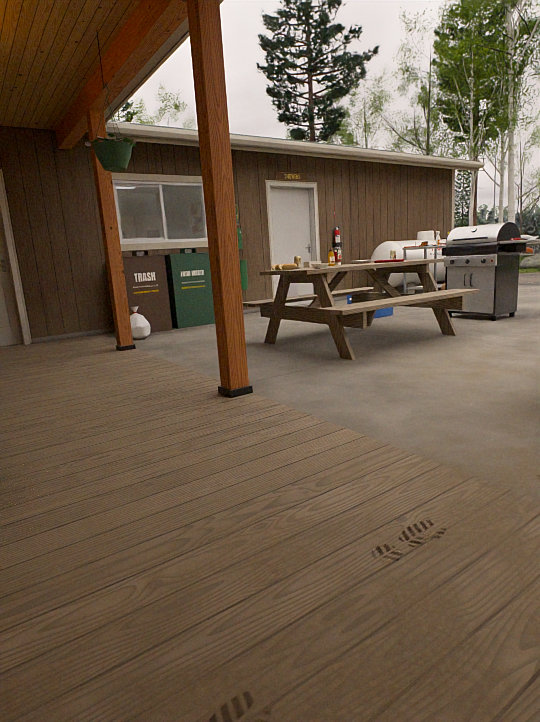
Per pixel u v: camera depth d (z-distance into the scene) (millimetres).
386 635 1033
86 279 6110
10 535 1534
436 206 9927
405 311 6545
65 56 3739
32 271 5734
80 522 1589
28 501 1760
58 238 5847
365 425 2314
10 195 5482
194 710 886
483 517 1459
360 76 24842
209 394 3049
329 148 7412
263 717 863
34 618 1153
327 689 912
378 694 893
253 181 7317
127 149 3469
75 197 5890
